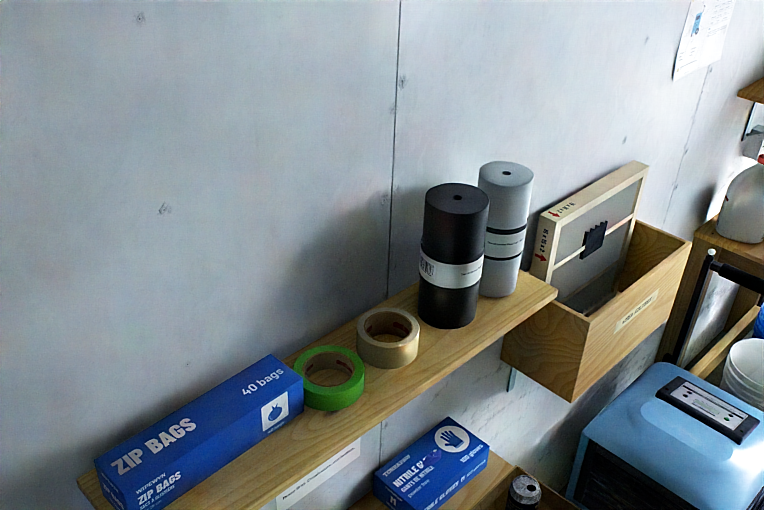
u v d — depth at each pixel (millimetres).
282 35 936
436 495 1556
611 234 1847
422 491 1545
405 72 1131
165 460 942
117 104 816
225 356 1114
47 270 841
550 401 2223
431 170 1288
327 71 1016
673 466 2093
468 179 1384
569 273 1761
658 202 2159
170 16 816
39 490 968
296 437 1072
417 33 1113
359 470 1561
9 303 825
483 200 1193
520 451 2221
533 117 1456
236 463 1029
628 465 2149
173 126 879
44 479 966
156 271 952
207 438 975
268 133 988
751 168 2367
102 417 992
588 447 2240
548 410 2244
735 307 3401
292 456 1043
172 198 922
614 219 1823
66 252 848
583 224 1703
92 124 805
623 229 1895
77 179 820
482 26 1219
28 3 707
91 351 933
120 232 889
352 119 1092
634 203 1858
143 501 929
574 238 1708
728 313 3450
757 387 2693
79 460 995
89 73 778
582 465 2290
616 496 2234
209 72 882
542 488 1595
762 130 2486
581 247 1735
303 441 1066
